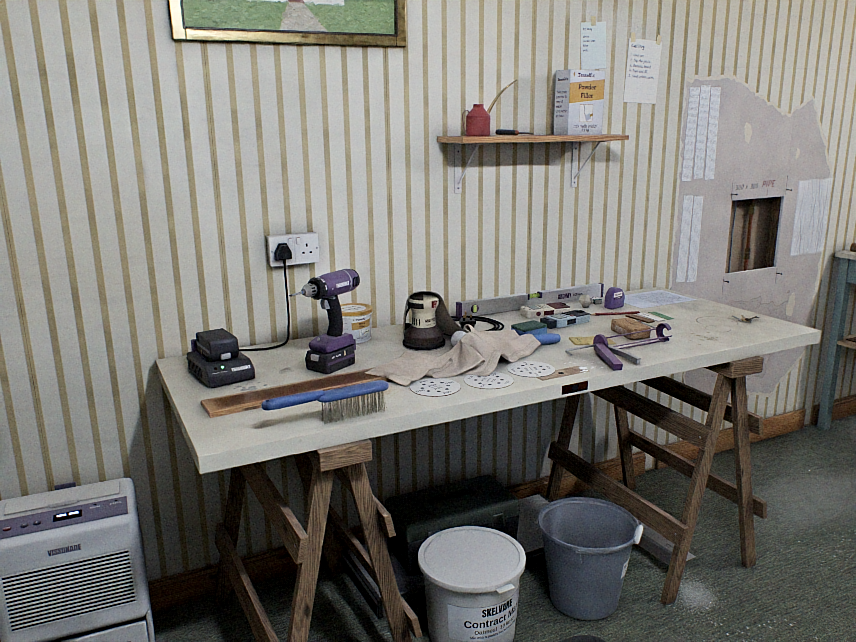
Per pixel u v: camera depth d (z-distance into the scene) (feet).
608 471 9.723
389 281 7.702
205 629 7.089
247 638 6.958
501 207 8.094
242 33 6.429
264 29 6.495
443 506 7.696
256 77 6.633
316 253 7.152
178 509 7.268
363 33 6.890
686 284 9.616
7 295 6.163
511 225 8.206
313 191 7.114
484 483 8.151
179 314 6.826
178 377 6.233
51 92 5.959
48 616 5.727
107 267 6.456
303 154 6.986
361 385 5.348
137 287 6.606
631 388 9.620
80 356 6.531
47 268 6.249
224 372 5.989
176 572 7.416
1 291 6.137
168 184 6.517
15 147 5.939
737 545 8.338
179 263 6.719
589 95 7.774
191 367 6.286
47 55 5.887
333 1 6.743
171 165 6.491
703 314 7.945
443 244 7.882
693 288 9.690
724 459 10.408
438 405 5.549
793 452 10.591
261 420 5.320
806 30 9.495
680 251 9.427
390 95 7.229
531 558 7.956
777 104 9.575
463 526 7.251
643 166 8.837
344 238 7.368
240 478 7.214
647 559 8.101
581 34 8.021
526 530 8.310
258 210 6.923
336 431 5.170
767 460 10.360
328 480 5.297
